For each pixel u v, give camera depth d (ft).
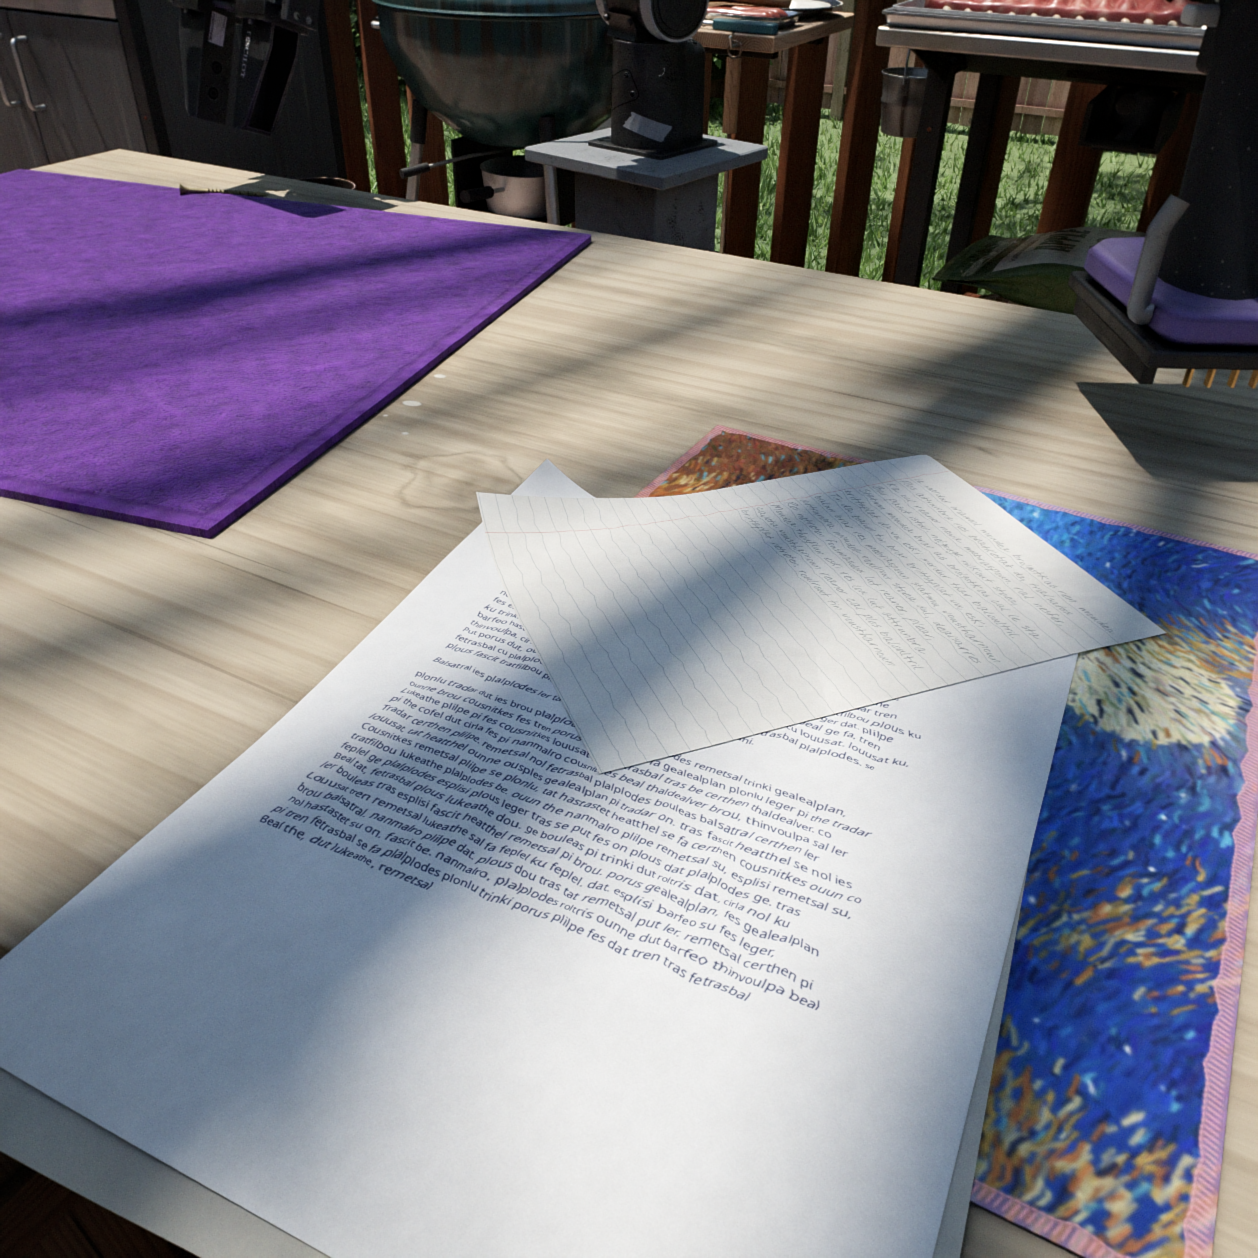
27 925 0.880
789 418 1.700
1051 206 7.870
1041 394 1.793
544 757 1.041
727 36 5.919
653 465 1.562
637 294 2.167
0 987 0.823
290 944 0.861
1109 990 0.842
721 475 1.530
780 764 1.038
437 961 0.849
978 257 7.091
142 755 1.047
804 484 1.508
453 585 1.257
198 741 1.064
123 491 1.444
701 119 3.355
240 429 1.600
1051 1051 0.798
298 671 1.158
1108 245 1.656
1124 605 1.275
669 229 3.334
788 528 1.407
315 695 1.110
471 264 2.256
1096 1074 0.783
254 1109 0.752
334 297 2.077
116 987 0.829
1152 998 0.836
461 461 1.562
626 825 0.970
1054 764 1.051
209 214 2.529
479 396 1.749
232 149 8.466
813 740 1.067
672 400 1.749
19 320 1.949
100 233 2.391
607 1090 0.764
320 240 2.376
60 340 1.878
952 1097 0.762
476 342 1.941
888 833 0.968
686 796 1.001
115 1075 0.773
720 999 0.824
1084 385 1.827
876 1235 0.687
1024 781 1.025
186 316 1.984
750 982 0.837
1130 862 0.950
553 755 1.044
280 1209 0.700
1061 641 1.208
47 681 1.137
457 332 1.941
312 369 1.788
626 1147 0.731
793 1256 0.677
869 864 0.937
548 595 1.264
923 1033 0.803
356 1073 0.773
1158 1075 0.783
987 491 1.502
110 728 1.078
